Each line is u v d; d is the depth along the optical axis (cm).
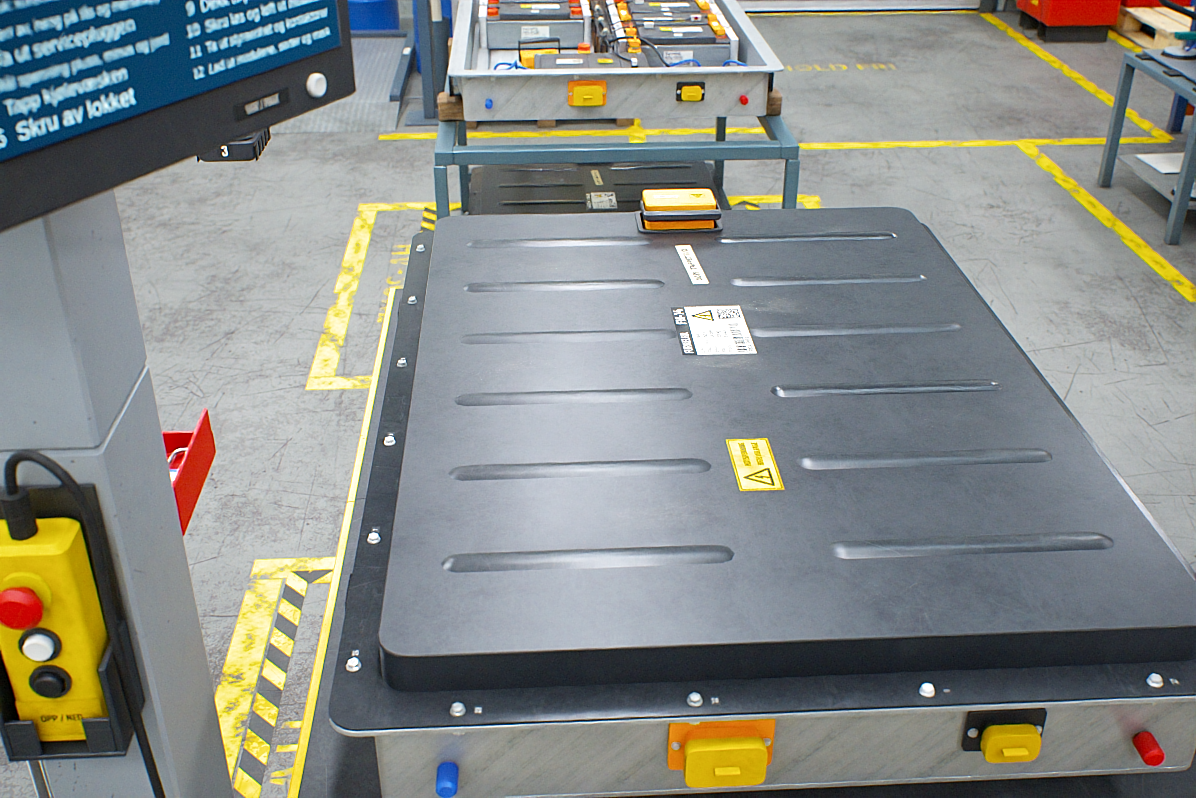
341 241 455.5
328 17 99.1
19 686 106.5
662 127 574.5
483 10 403.2
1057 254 446.0
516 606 122.5
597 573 127.1
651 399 158.0
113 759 118.9
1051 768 127.2
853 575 126.9
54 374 98.8
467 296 185.0
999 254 445.9
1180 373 368.5
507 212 415.9
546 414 154.9
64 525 102.6
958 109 599.7
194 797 127.2
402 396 167.9
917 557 129.5
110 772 119.7
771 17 767.1
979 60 679.0
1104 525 134.5
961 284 188.9
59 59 78.3
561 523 134.7
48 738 109.6
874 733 123.3
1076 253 446.8
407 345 180.9
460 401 157.2
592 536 132.6
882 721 122.6
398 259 441.3
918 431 151.5
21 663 105.4
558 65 349.3
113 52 81.8
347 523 177.5
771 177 515.9
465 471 143.0
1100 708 123.5
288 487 315.3
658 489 140.4
